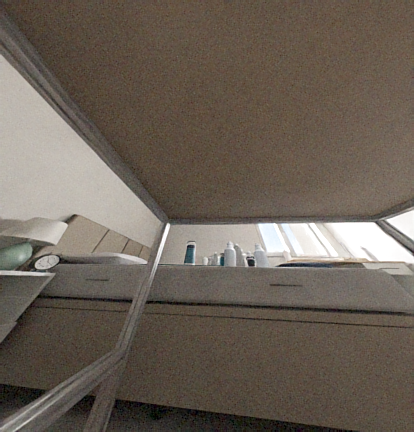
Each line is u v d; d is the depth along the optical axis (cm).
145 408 40.3
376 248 152.3
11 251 63.4
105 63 22.2
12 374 43.9
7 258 61.4
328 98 25.6
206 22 18.4
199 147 35.7
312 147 34.9
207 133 32.2
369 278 55.5
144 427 35.1
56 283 66.6
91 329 50.9
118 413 38.5
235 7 17.4
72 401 24.3
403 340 41.5
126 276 65.9
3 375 44.0
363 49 20.2
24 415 19.9
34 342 49.6
